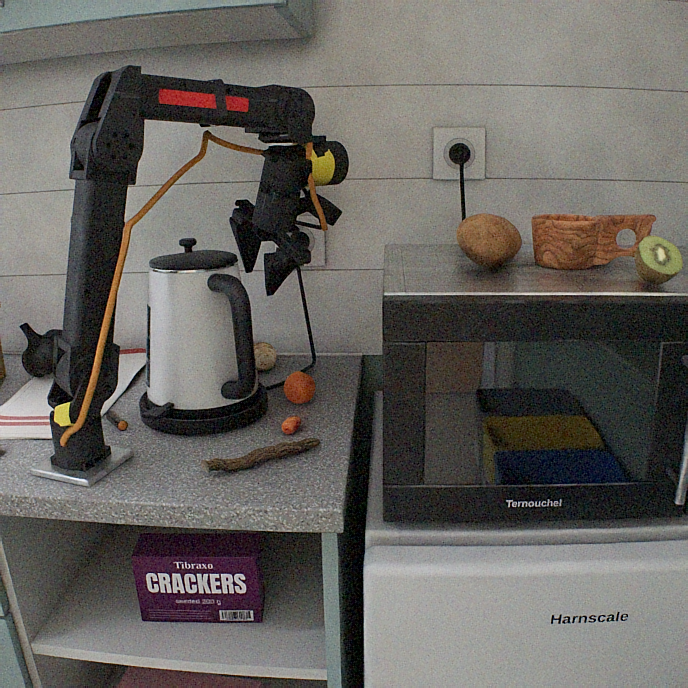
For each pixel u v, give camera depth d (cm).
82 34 89.3
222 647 86.8
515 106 107.7
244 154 113.0
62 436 76.4
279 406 99.2
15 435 89.0
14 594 83.1
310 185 92.2
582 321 69.3
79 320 75.6
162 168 114.5
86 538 106.3
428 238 114.6
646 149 107.8
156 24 86.8
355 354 120.4
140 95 74.7
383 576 72.0
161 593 90.2
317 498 73.8
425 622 73.3
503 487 74.9
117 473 79.6
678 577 69.8
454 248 99.1
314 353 115.5
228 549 90.4
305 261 92.2
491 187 111.5
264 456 81.0
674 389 70.5
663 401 70.9
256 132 90.4
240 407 92.6
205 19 85.6
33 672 86.8
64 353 79.4
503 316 69.7
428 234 114.4
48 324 123.7
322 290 118.3
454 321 70.2
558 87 106.3
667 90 104.9
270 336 121.1
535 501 75.1
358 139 111.0
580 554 72.3
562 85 106.2
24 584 85.7
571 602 71.5
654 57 103.6
